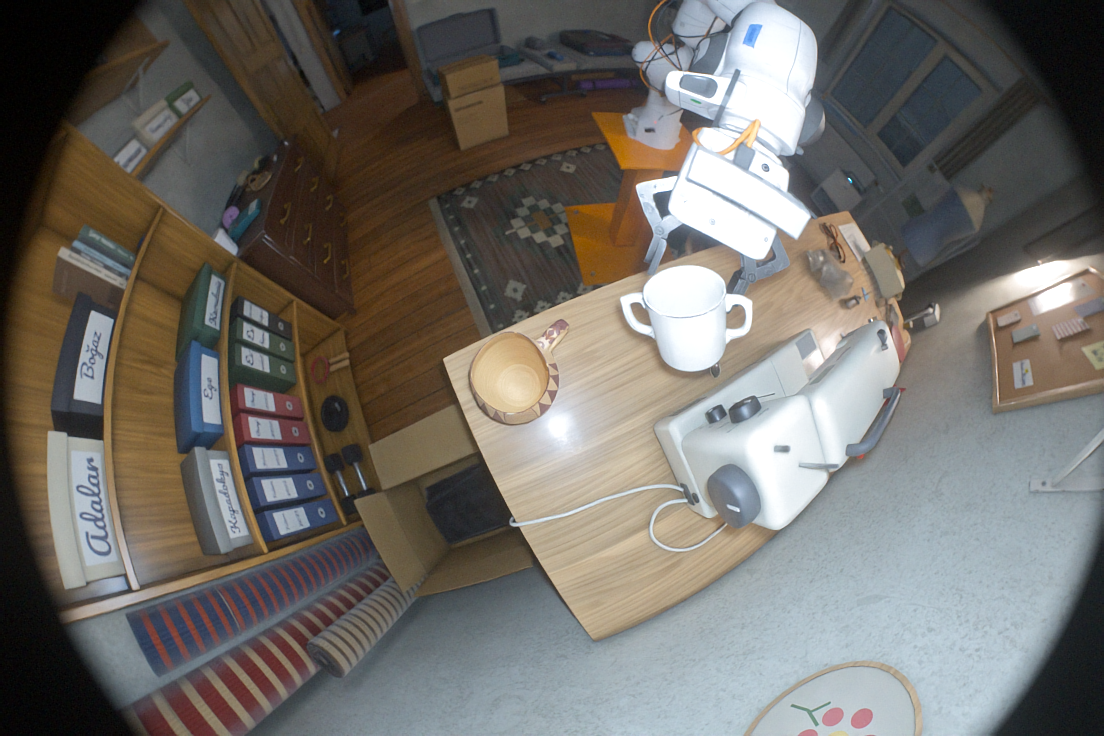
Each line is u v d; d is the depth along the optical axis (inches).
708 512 15.11
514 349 18.21
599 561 17.55
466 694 11.47
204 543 7.25
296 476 23.08
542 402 15.36
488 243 54.03
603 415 19.46
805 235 23.83
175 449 9.05
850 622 5.13
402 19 27.59
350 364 48.86
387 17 70.16
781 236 23.36
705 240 35.19
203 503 8.26
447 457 35.52
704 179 6.18
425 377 49.02
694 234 36.13
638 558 17.63
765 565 15.37
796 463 8.70
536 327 20.40
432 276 52.61
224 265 16.66
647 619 16.52
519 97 65.96
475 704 10.22
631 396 19.74
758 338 20.93
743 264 10.17
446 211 55.54
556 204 56.32
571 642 17.12
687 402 19.78
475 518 40.54
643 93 69.84
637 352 20.31
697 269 10.78
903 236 25.39
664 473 18.84
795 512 8.37
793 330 21.28
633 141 29.26
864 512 11.51
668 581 17.24
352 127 65.87
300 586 16.99
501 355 18.25
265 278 24.82
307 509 22.17
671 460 17.72
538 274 52.98
